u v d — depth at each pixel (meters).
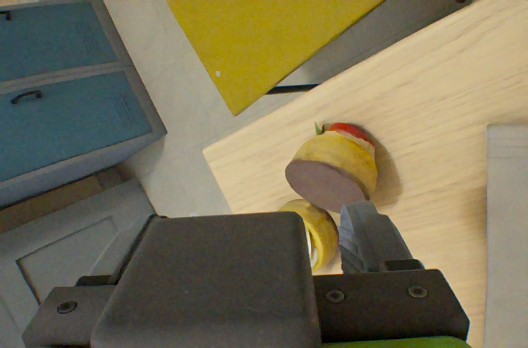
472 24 0.314
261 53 0.762
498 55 0.311
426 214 0.388
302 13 0.692
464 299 0.393
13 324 1.342
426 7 0.989
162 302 0.060
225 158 0.510
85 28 1.517
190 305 0.059
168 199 1.802
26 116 1.267
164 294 0.062
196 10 0.814
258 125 0.465
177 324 0.056
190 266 0.068
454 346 0.074
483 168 0.346
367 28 1.088
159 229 0.081
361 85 0.383
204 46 0.832
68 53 1.437
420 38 0.341
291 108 0.433
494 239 0.346
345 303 0.089
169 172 1.738
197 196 1.688
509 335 0.362
